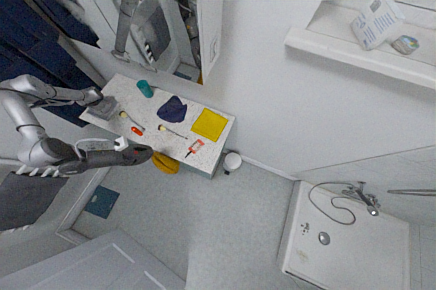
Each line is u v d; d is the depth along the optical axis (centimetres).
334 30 35.0
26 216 92.4
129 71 87.3
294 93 53.8
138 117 81.4
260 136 95.8
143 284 97.8
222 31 43.8
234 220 141.5
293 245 125.8
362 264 122.1
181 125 80.2
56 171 100.7
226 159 135.7
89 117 80.9
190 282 125.2
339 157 80.8
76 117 97.7
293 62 43.7
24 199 87.1
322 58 39.6
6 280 59.9
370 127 54.0
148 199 146.5
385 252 125.2
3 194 77.9
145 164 158.0
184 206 144.9
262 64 48.4
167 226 138.9
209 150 75.7
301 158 101.2
